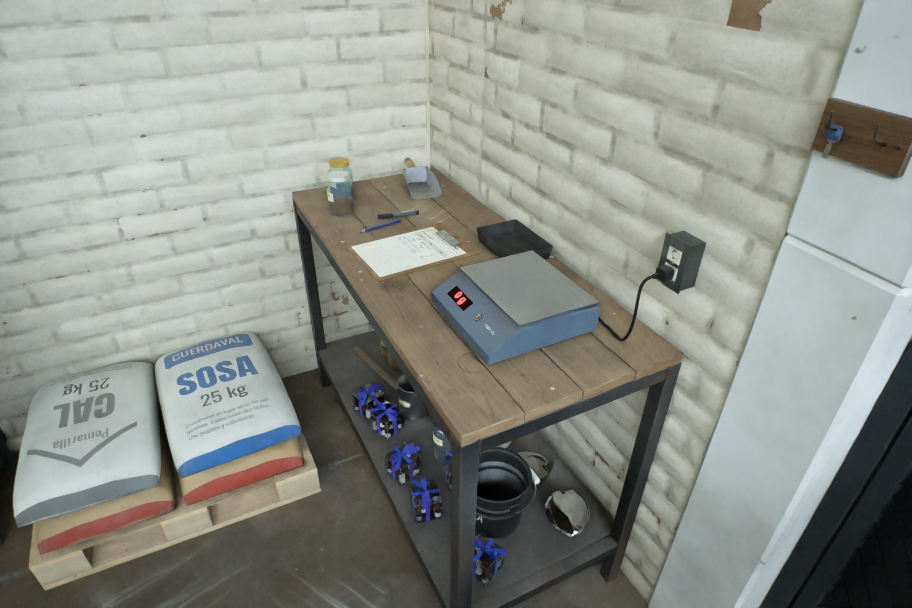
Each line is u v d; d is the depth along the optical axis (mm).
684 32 1085
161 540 1798
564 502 1688
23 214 1731
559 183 1566
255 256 2161
